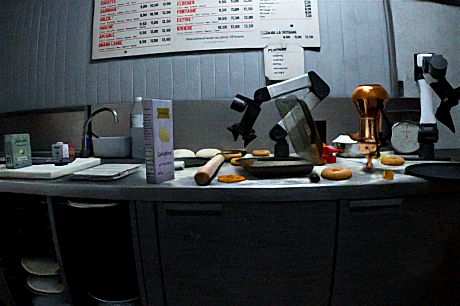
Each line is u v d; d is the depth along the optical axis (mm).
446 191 700
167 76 1564
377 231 747
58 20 1593
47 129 1599
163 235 798
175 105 1526
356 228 751
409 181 710
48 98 1636
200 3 1506
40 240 1026
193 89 1558
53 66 1618
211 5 1502
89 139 1567
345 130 1464
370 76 1474
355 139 958
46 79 1628
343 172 773
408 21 1414
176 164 1023
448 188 699
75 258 904
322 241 762
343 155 1244
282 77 1496
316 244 764
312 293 776
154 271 810
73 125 1581
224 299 799
